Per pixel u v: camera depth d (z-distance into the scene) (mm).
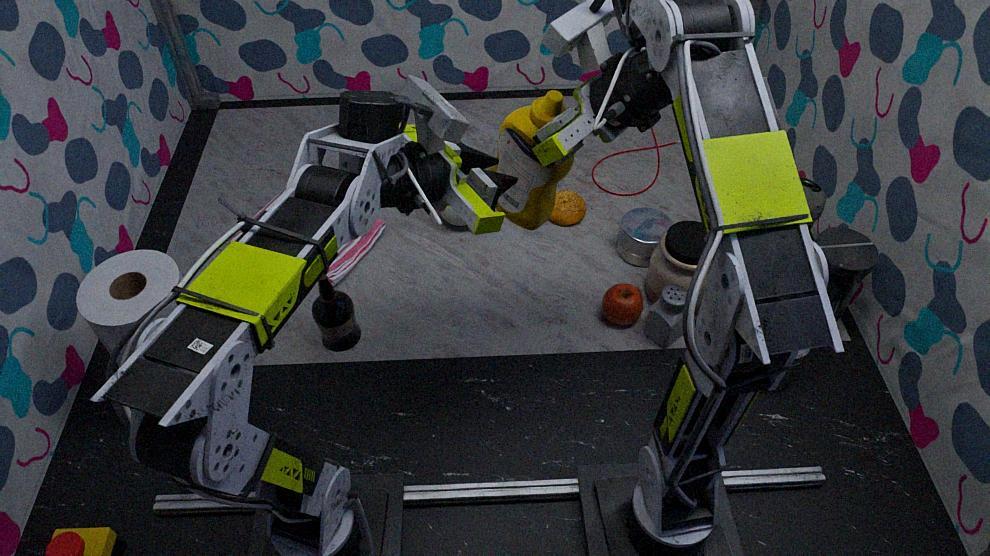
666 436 685
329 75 1479
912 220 934
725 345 524
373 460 945
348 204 610
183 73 1433
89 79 1088
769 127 523
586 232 1228
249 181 1335
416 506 901
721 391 540
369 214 646
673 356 1050
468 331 1087
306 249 563
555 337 1077
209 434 481
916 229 926
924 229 909
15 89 904
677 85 549
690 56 538
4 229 874
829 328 483
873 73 1009
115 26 1176
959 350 850
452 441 962
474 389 1018
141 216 1250
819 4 1155
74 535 800
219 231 1245
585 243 1210
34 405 920
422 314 1111
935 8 866
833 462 931
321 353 1063
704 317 551
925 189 904
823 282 492
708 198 497
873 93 1012
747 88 533
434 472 932
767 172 511
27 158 926
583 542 866
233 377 495
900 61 944
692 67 535
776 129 523
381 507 858
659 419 699
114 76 1168
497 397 1008
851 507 889
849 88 1076
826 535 865
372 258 1194
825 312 486
